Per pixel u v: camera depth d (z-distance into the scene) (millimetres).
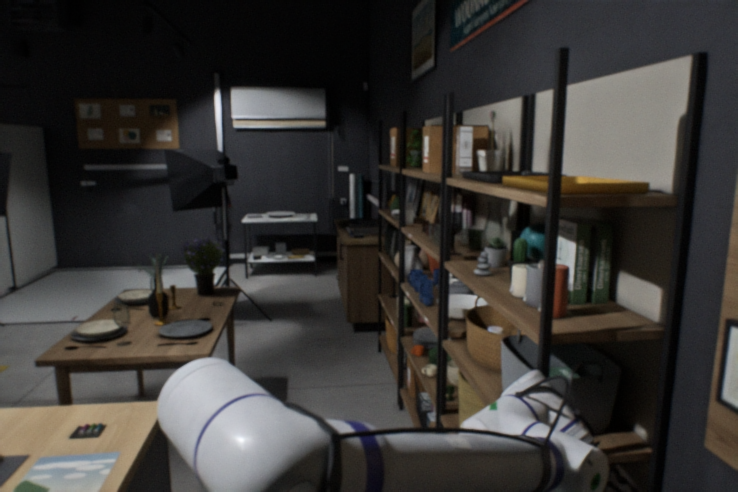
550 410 1027
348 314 5036
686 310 1375
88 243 7851
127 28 7402
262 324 5323
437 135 2659
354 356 4493
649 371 1519
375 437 603
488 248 2174
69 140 7568
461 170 2545
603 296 1658
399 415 3489
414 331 3574
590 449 863
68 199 7708
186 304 3346
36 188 7281
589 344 1844
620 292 1654
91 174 7686
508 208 2559
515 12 2437
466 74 3193
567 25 1961
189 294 3579
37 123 7477
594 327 1440
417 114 4599
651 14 1484
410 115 4902
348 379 4041
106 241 7877
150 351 2560
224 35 7570
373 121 7522
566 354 1846
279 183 8031
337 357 4472
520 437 765
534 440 829
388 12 6009
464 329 2513
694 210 1339
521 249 1918
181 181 4997
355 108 7970
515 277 1730
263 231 8130
